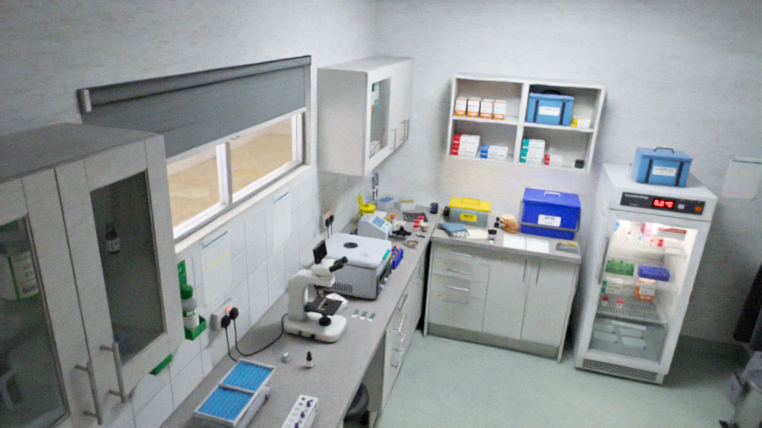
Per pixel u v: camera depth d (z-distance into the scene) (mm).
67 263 1059
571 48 3649
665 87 3565
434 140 4141
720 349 4049
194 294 2066
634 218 3298
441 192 4269
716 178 3662
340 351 2434
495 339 4013
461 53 3866
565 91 3722
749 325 3688
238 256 2369
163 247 1351
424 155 4205
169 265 1386
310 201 3131
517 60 3773
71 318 1088
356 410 2566
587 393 3571
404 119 3921
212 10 1928
